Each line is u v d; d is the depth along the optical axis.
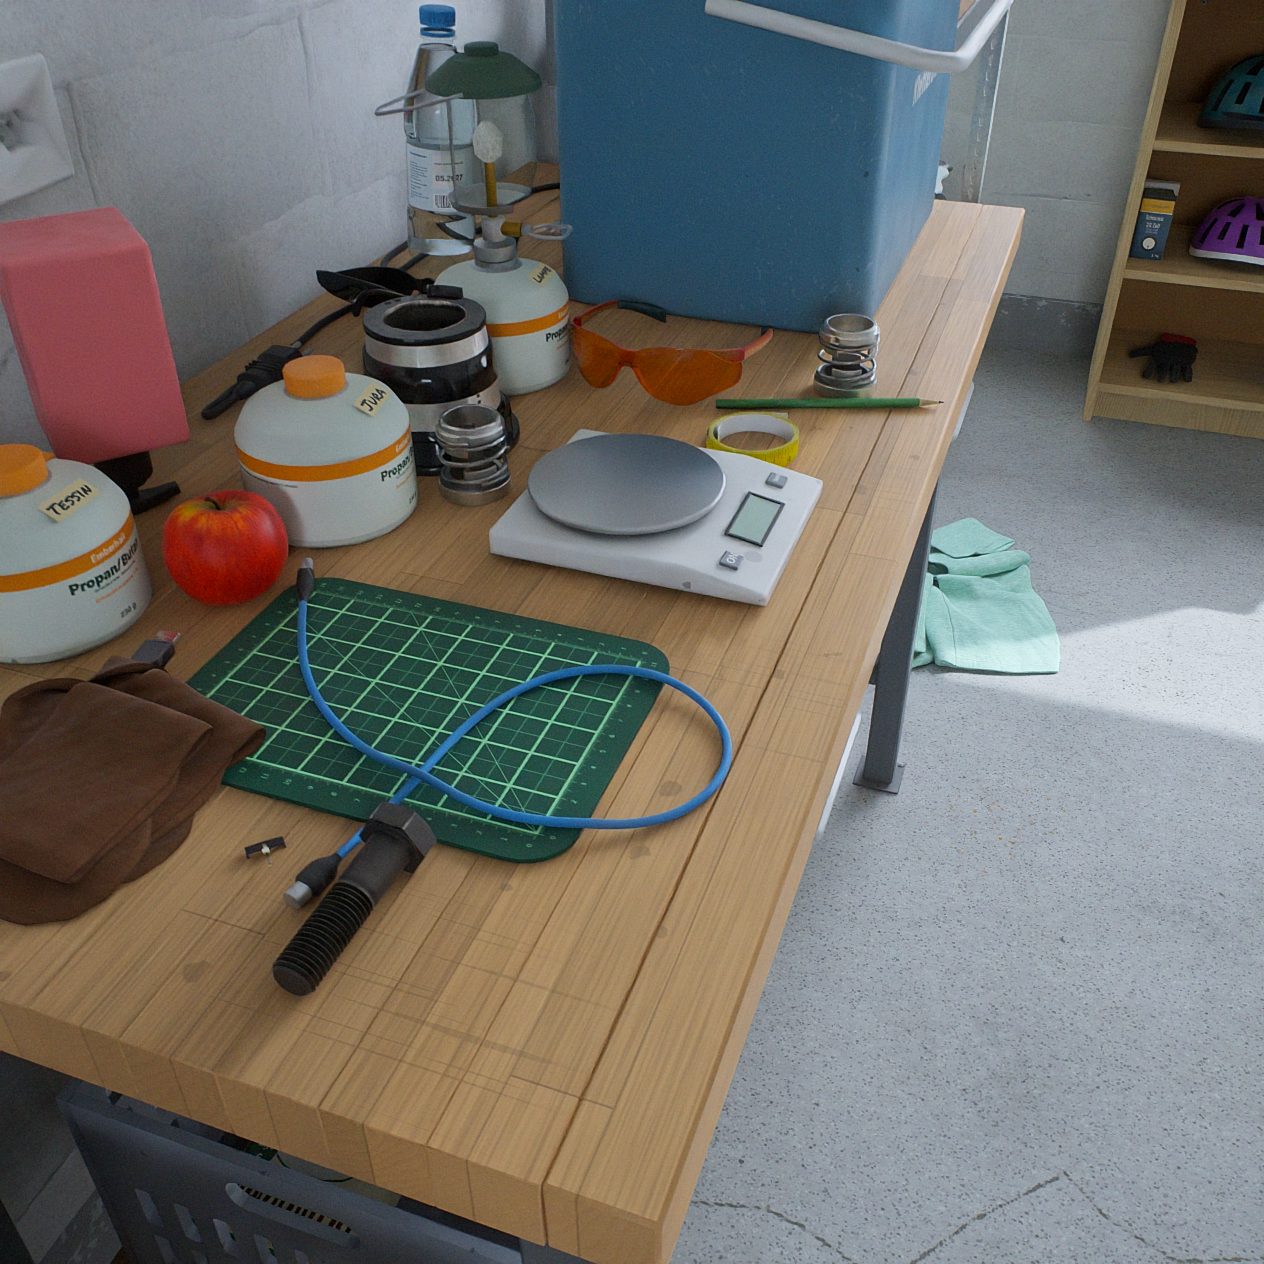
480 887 0.550
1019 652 1.988
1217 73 2.533
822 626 0.711
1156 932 1.530
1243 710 1.878
